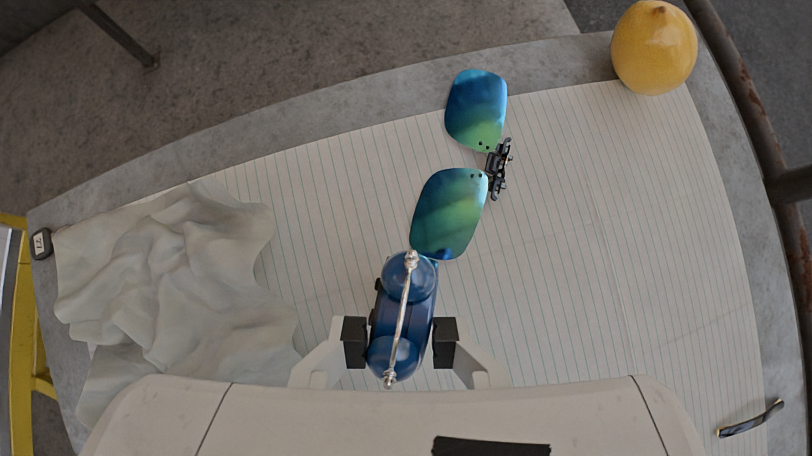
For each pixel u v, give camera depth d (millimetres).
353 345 145
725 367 220
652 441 92
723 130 241
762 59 882
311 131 231
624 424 99
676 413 100
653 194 232
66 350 211
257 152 229
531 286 224
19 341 252
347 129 232
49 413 714
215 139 230
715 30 395
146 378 107
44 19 810
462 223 217
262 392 109
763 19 905
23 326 258
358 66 829
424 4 853
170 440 89
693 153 237
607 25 866
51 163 789
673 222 231
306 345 217
